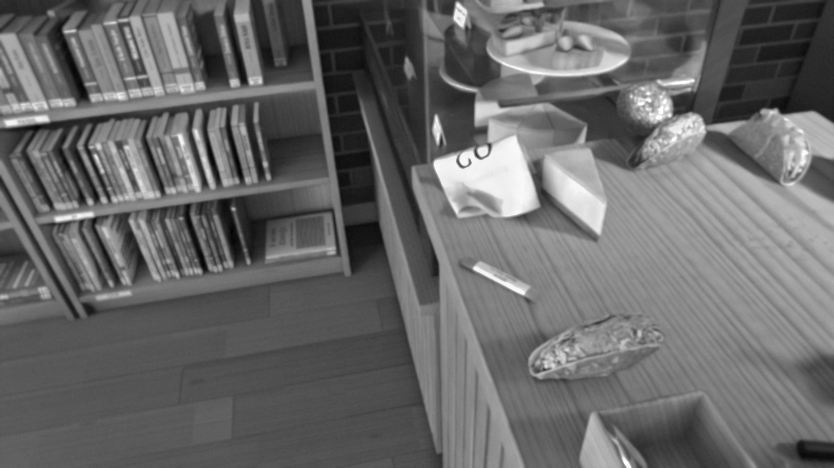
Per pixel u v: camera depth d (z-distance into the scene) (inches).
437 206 31.58
